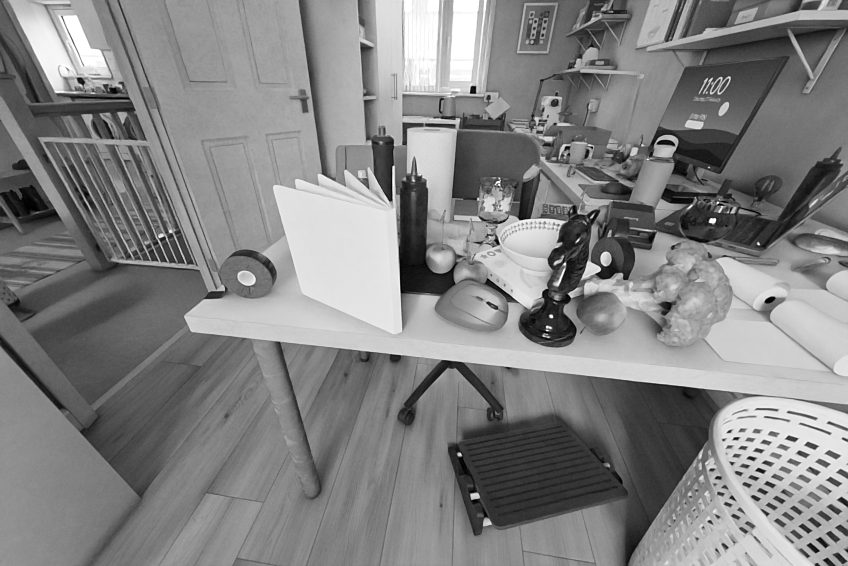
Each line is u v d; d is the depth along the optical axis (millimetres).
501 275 592
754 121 1229
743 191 1249
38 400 688
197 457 1065
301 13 1781
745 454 688
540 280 565
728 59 1380
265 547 861
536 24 3230
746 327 516
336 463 1056
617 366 452
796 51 1094
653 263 705
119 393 1278
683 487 635
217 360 1440
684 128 1277
